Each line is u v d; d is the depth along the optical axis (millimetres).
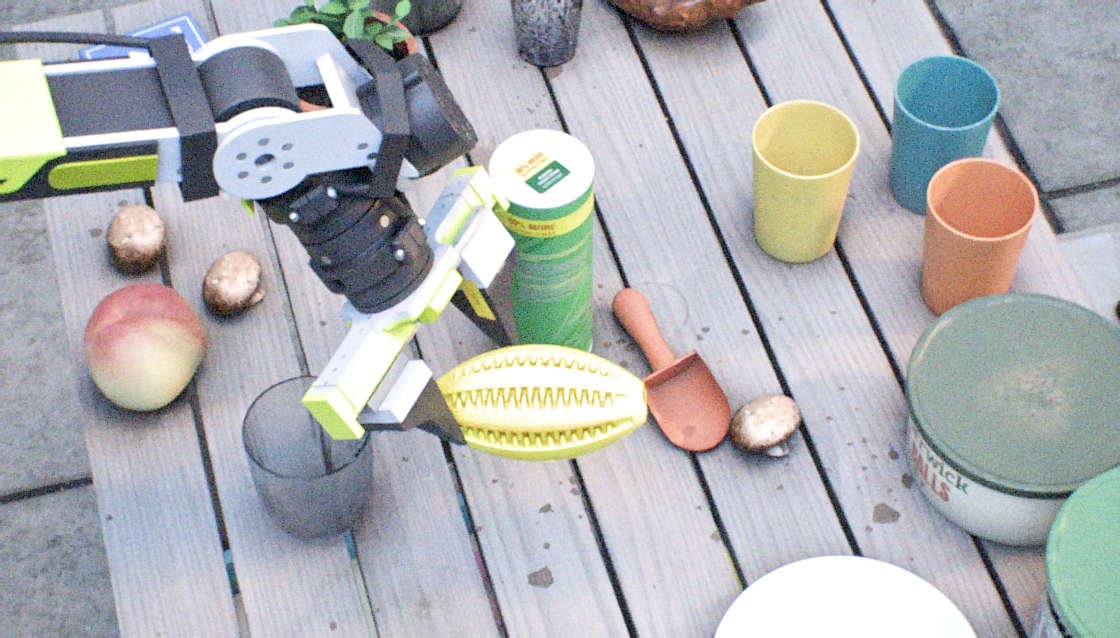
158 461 1475
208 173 1147
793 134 1561
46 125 1108
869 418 1492
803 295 1559
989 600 1401
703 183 1627
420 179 1632
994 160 1639
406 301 1241
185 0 1755
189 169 1140
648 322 1519
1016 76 2701
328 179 1193
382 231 1223
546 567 1420
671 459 1472
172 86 1139
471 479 1464
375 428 1257
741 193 1621
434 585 1412
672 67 1703
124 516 1448
